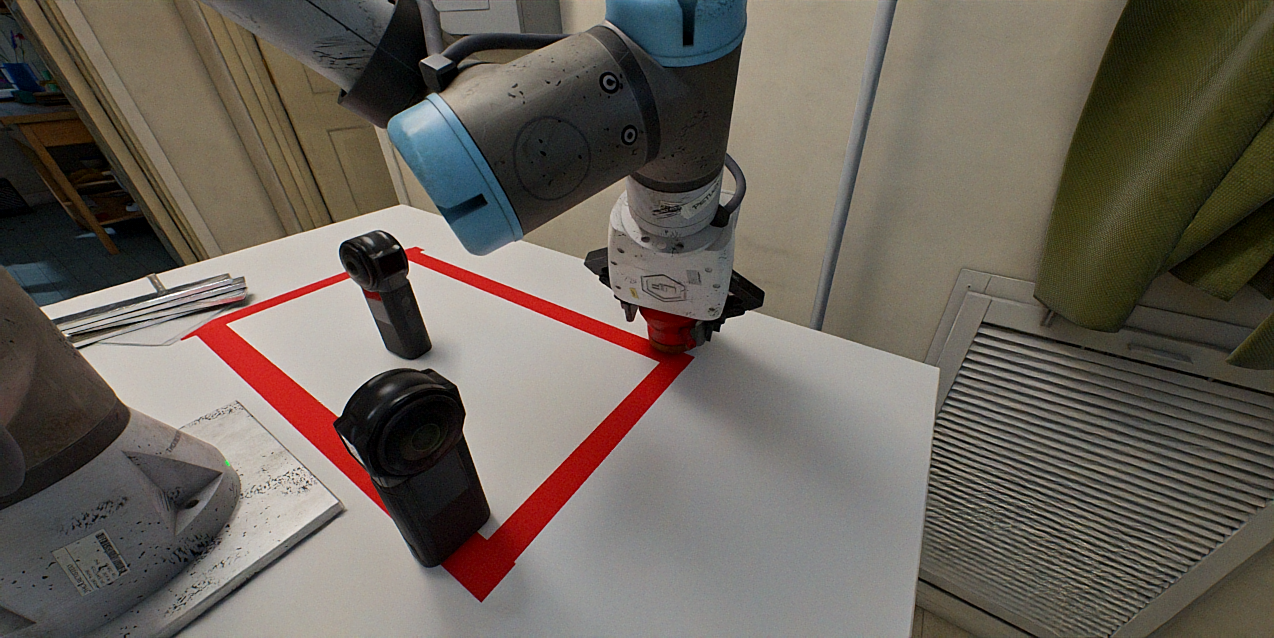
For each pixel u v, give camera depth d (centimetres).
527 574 26.7
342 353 45.5
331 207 210.2
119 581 23.5
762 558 27.5
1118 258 48.4
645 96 18.0
